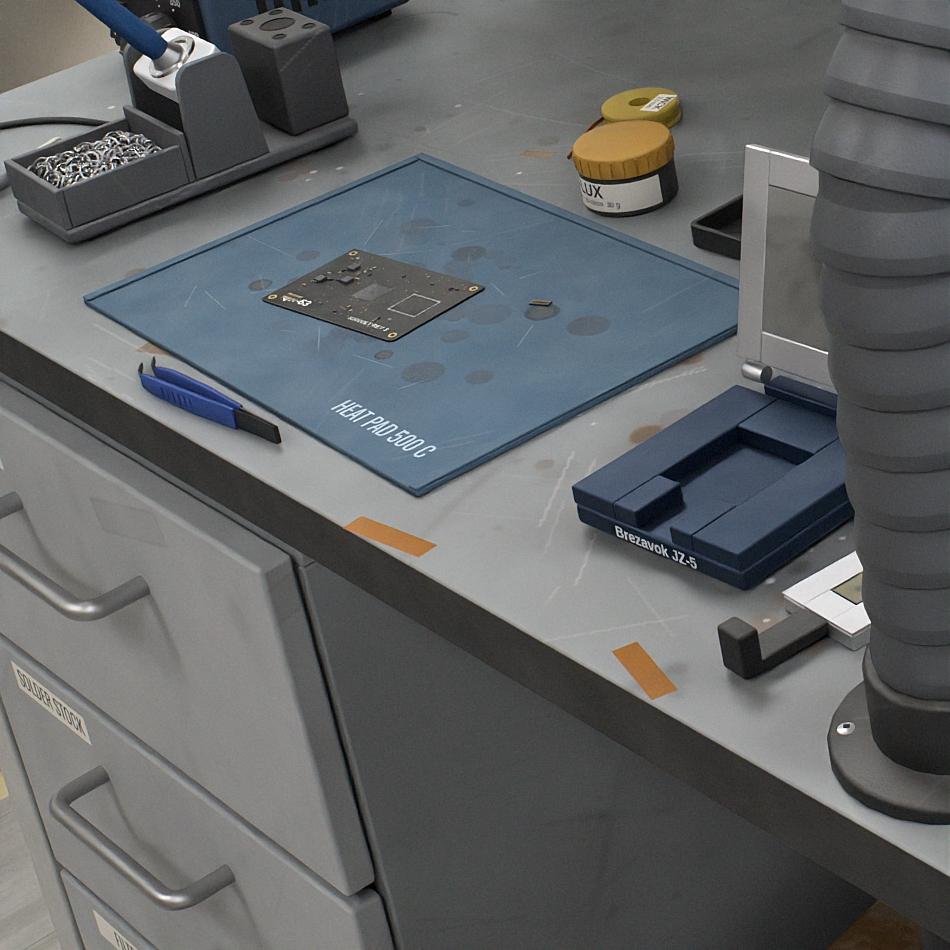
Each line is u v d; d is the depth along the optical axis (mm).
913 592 770
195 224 1291
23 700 1495
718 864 1391
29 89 1513
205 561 1178
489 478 1015
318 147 1355
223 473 1066
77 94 1494
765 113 1328
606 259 1182
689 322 1111
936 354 732
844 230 720
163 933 1471
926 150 708
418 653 1206
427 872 1244
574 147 1234
